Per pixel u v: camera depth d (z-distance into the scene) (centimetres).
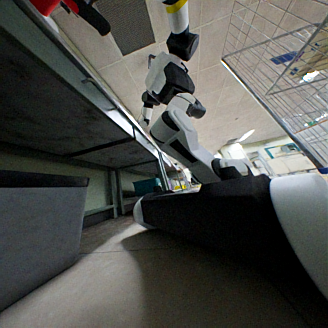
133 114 282.2
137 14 127.1
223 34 156.9
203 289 17.3
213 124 394.4
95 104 34.0
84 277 24.7
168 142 48.4
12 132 40.1
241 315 13.2
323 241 9.3
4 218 22.0
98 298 18.7
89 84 34.8
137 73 188.9
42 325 15.8
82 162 86.6
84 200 39.2
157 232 44.9
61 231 30.2
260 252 14.3
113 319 15.1
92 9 36.0
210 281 18.5
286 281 16.4
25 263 22.9
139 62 173.7
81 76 32.3
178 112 42.4
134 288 19.6
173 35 55.9
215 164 44.8
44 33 25.1
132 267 25.4
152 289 18.8
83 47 146.8
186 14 47.7
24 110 32.3
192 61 184.5
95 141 55.0
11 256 21.6
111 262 28.9
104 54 157.3
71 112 35.7
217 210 19.2
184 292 17.3
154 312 15.1
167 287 18.7
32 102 30.4
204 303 15.2
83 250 39.3
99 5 117.2
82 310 17.1
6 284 20.3
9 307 19.9
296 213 11.2
